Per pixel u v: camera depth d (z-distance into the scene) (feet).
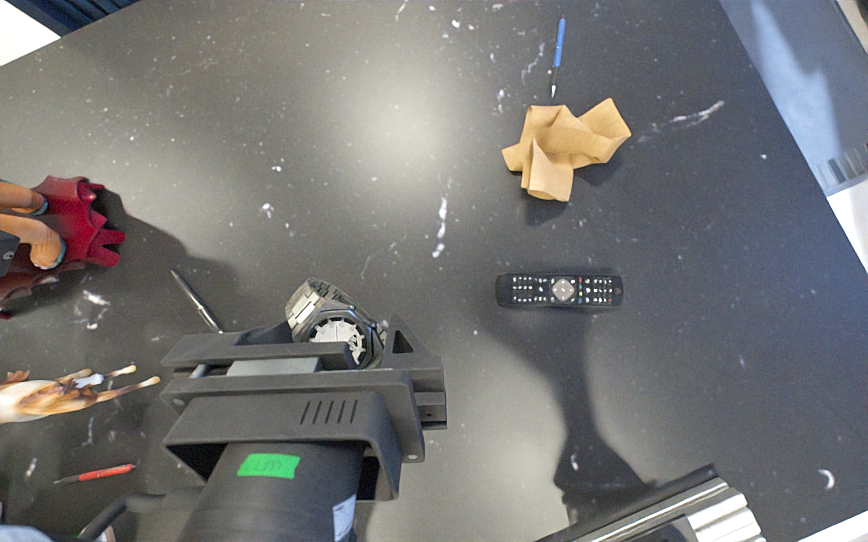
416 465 1.583
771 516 1.515
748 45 3.958
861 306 1.551
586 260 1.608
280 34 1.728
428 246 1.639
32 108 1.754
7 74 1.770
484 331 1.607
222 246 1.676
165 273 1.679
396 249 1.644
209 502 0.329
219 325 1.636
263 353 0.458
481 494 1.565
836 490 1.511
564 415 1.572
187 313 1.664
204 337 0.497
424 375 0.516
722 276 1.581
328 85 1.703
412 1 1.712
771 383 1.547
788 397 1.541
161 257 1.684
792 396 1.540
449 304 1.620
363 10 1.719
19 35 4.324
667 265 1.593
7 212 1.595
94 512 1.625
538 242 1.621
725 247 1.588
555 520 1.547
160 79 1.738
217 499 0.328
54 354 1.676
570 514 1.546
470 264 1.627
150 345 1.661
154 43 1.750
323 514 0.342
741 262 1.582
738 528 1.397
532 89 1.664
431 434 1.589
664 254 1.596
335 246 1.656
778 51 3.941
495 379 1.592
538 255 1.618
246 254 1.670
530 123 1.597
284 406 0.396
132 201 1.706
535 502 1.555
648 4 1.667
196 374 0.457
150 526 1.612
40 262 1.519
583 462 1.557
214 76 1.728
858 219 3.822
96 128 1.735
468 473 1.573
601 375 1.576
